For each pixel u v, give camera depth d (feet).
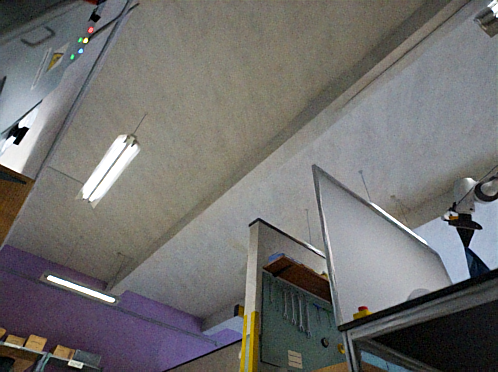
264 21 9.367
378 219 6.987
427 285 6.548
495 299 3.174
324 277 8.110
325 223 5.184
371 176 13.179
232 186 12.621
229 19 9.383
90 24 4.761
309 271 7.859
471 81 10.248
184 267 18.700
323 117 10.271
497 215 14.341
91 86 11.086
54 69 3.992
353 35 9.496
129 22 9.593
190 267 18.664
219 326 21.624
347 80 9.884
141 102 11.416
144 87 11.012
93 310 18.929
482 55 9.686
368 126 11.577
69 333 17.480
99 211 15.658
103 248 17.822
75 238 17.318
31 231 17.104
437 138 11.765
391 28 9.310
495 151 12.017
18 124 4.264
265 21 9.366
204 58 10.210
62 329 17.382
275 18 9.296
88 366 15.980
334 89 10.244
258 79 10.589
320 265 9.648
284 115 11.456
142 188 14.396
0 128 3.545
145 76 10.736
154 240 17.042
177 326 21.689
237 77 10.582
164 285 20.274
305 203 14.479
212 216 13.886
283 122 11.656
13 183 5.717
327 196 5.990
